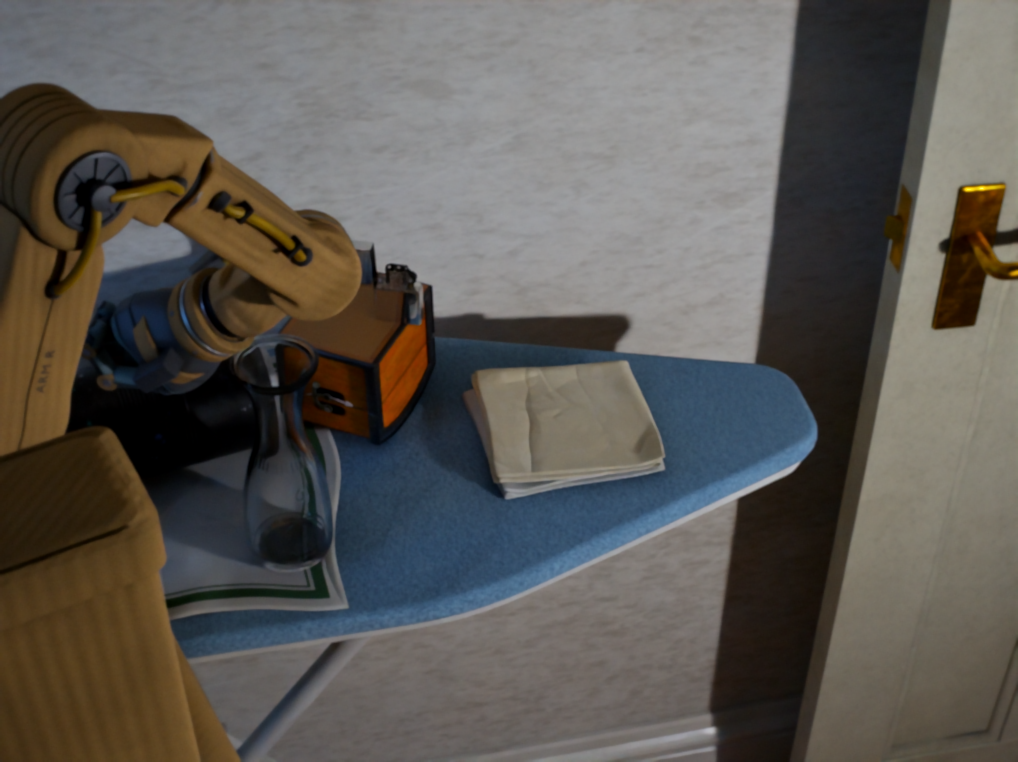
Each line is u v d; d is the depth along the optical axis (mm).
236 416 1270
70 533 643
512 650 1837
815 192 1507
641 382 1405
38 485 664
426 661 1817
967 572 1696
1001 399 1535
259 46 1288
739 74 1405
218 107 1315
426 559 1240
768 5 1366
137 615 677
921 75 1301
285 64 1304
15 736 682
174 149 861
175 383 1076
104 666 685
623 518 1275
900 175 1516
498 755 1947
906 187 1364
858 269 1581
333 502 1287
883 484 1565
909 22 1407
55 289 838
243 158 1352
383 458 1329
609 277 1520
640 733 1978
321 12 1281
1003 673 1829
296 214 989
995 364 1503
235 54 1288
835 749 1845
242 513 1277
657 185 1463
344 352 1274
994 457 1587
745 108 1429
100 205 813
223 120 1324
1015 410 1548
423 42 1319
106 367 1089
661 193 1470
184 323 1034
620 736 1974
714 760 2030
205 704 1028
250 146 1346
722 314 1580
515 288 1504
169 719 726
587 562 1275
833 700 1781
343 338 1287
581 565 1273
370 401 1289
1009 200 1361
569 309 1534
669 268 1528
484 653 1830
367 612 1199
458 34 1321
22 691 669
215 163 891
